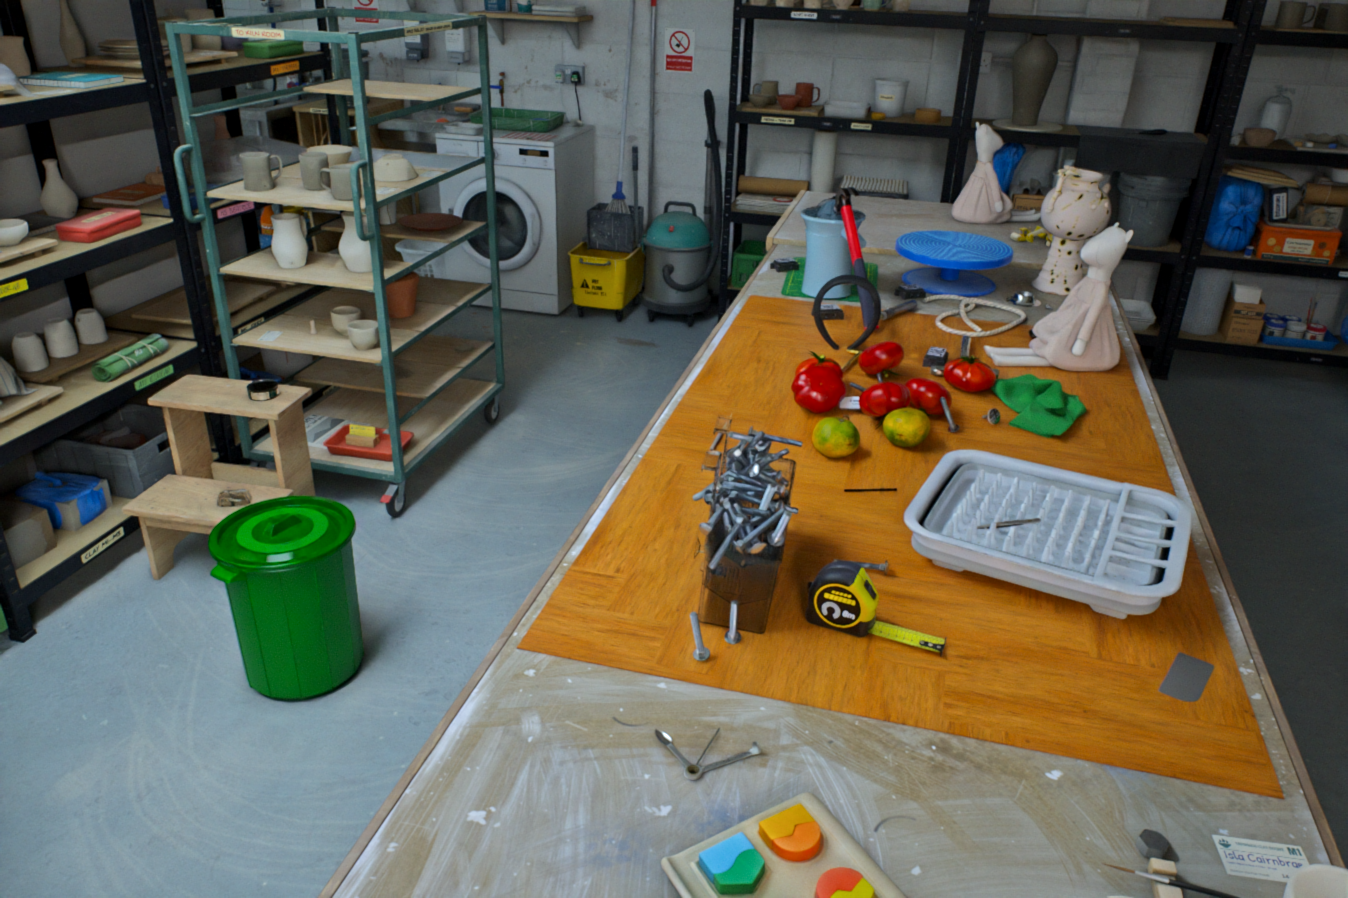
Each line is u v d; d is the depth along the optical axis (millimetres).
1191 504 1661
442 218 3655
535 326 4960
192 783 2263
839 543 1516
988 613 1368
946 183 4464
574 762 1102
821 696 1207
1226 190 4260
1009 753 1134
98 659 2633
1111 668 1271
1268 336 4418
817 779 1090
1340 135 4157
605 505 1601
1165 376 4577
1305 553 3282
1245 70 3996
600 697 1197
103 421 3357
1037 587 1370
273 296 3617
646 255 4955
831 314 2406
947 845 1015
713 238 5317
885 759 1120
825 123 4488
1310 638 2872
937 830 1032
